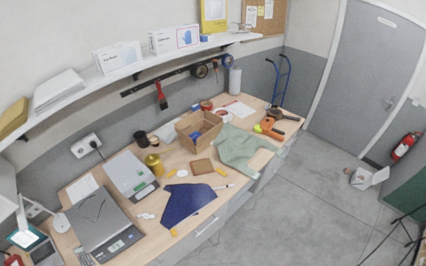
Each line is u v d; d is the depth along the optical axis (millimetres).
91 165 923
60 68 539
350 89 1623
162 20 765
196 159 1000
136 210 755
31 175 602
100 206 693
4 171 390
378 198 1498
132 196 726
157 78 973
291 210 1564
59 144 700
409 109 1167
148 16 697
